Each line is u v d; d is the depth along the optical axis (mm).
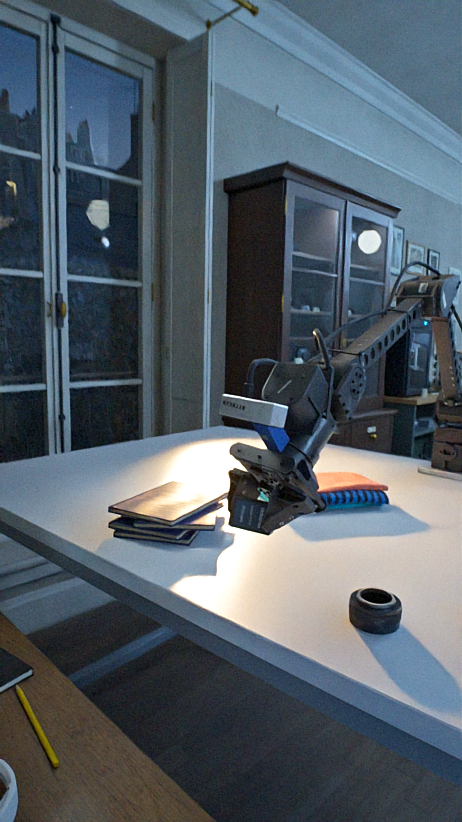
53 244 2209
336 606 641
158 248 2610
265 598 658
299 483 606
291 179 2354
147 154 2496
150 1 2136
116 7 2056
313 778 1424
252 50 2600
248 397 609
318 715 1672
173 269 2492
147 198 2528
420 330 3265
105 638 2081
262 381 2552
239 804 1337
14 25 1994
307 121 2933
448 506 1037
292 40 2742
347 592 677
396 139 3676
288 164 2284
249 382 611
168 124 2415
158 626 2179
